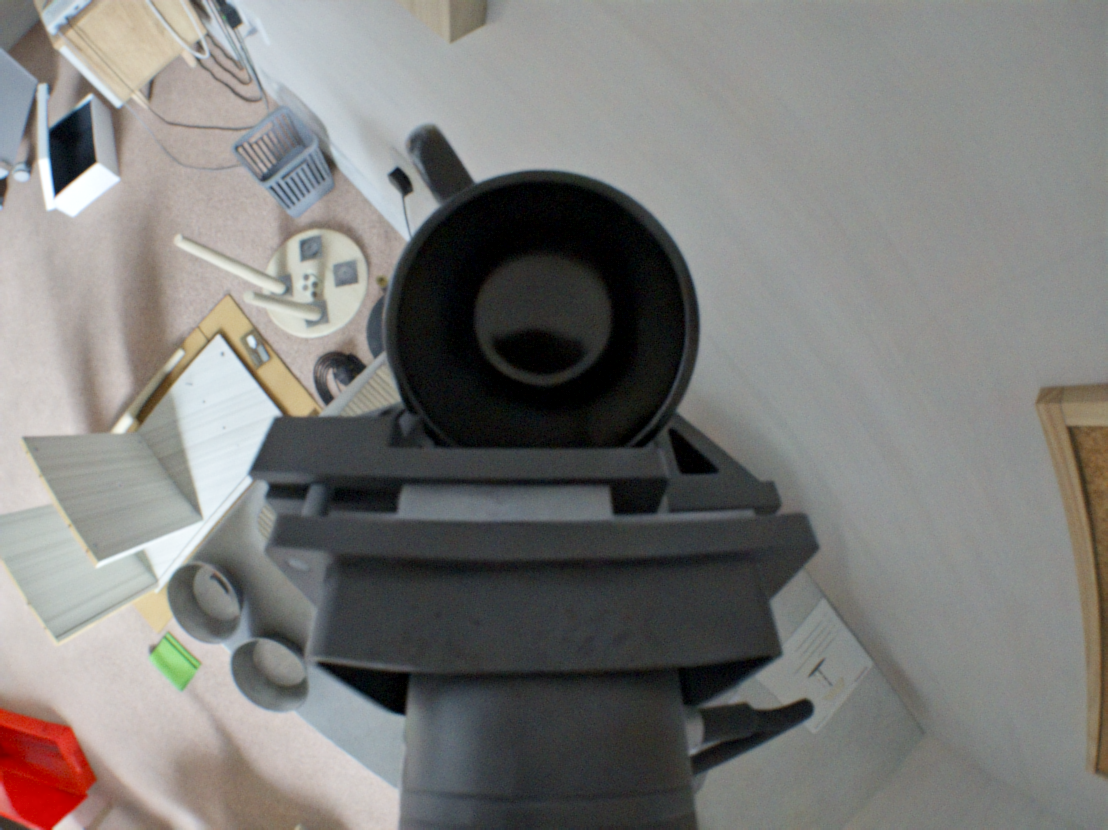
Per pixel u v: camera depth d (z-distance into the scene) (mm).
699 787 434
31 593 569
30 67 856
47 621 569
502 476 87
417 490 87
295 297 1097
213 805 988
